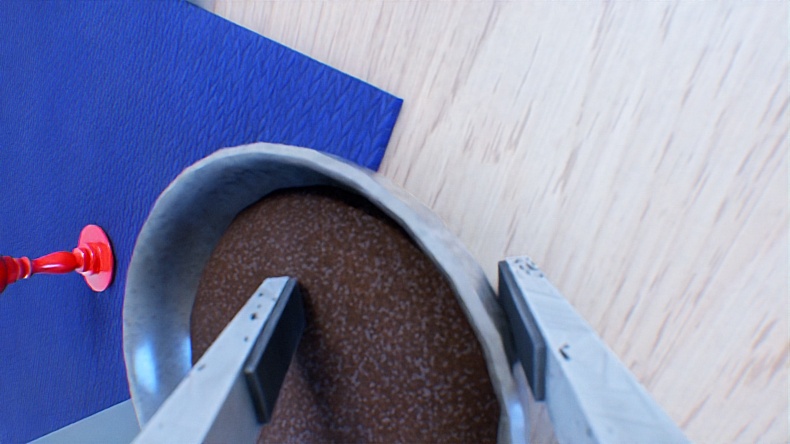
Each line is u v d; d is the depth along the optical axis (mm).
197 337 133
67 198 259
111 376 250
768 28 90
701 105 97
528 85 116
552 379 71
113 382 249
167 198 117
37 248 290
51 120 262
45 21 254
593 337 72
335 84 145
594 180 110
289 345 93
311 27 154
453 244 88
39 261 219
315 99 150
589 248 112
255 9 168
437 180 133
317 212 110
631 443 52
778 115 90
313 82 150
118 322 240
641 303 107
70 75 244
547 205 116
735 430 99
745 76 92
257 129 167
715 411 100
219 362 75
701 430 102
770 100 91
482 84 123
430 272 101
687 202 100
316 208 111
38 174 279
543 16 113
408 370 98
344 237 104
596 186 110
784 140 90
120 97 218
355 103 141
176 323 146
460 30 125
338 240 104
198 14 180
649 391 107
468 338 99
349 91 142
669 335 104
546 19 112
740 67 93
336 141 147
